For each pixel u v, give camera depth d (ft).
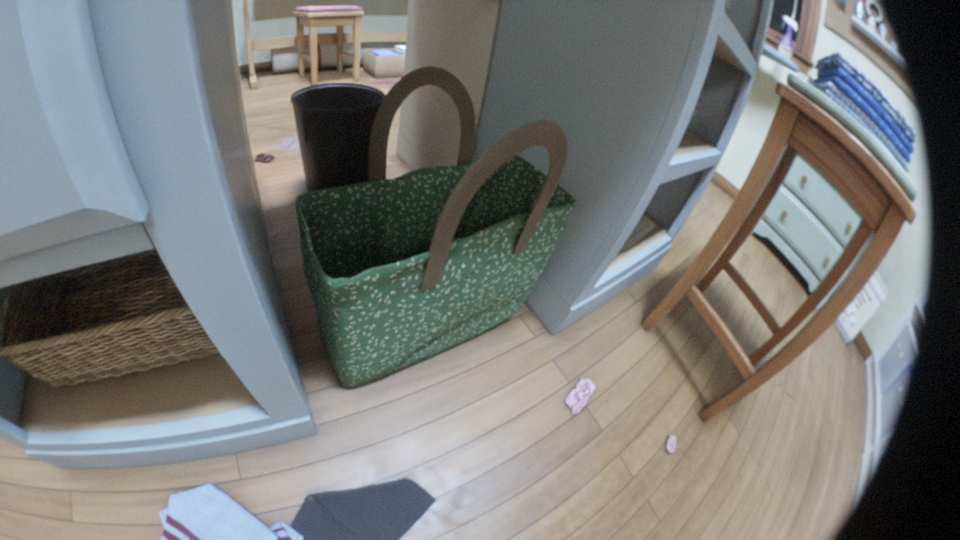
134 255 1.520
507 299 1.588
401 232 1.606
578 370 1.641
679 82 0.812
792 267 2.264
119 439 0.891
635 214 1.201
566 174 1.526
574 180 1.484
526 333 1.866
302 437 1.349
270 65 6.704
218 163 0.457
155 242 0.462
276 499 1.114
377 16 6.810
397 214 1.506
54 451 0.803
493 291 1.422
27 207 0.270
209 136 0.403
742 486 0.704
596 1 1.013
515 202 1.702
